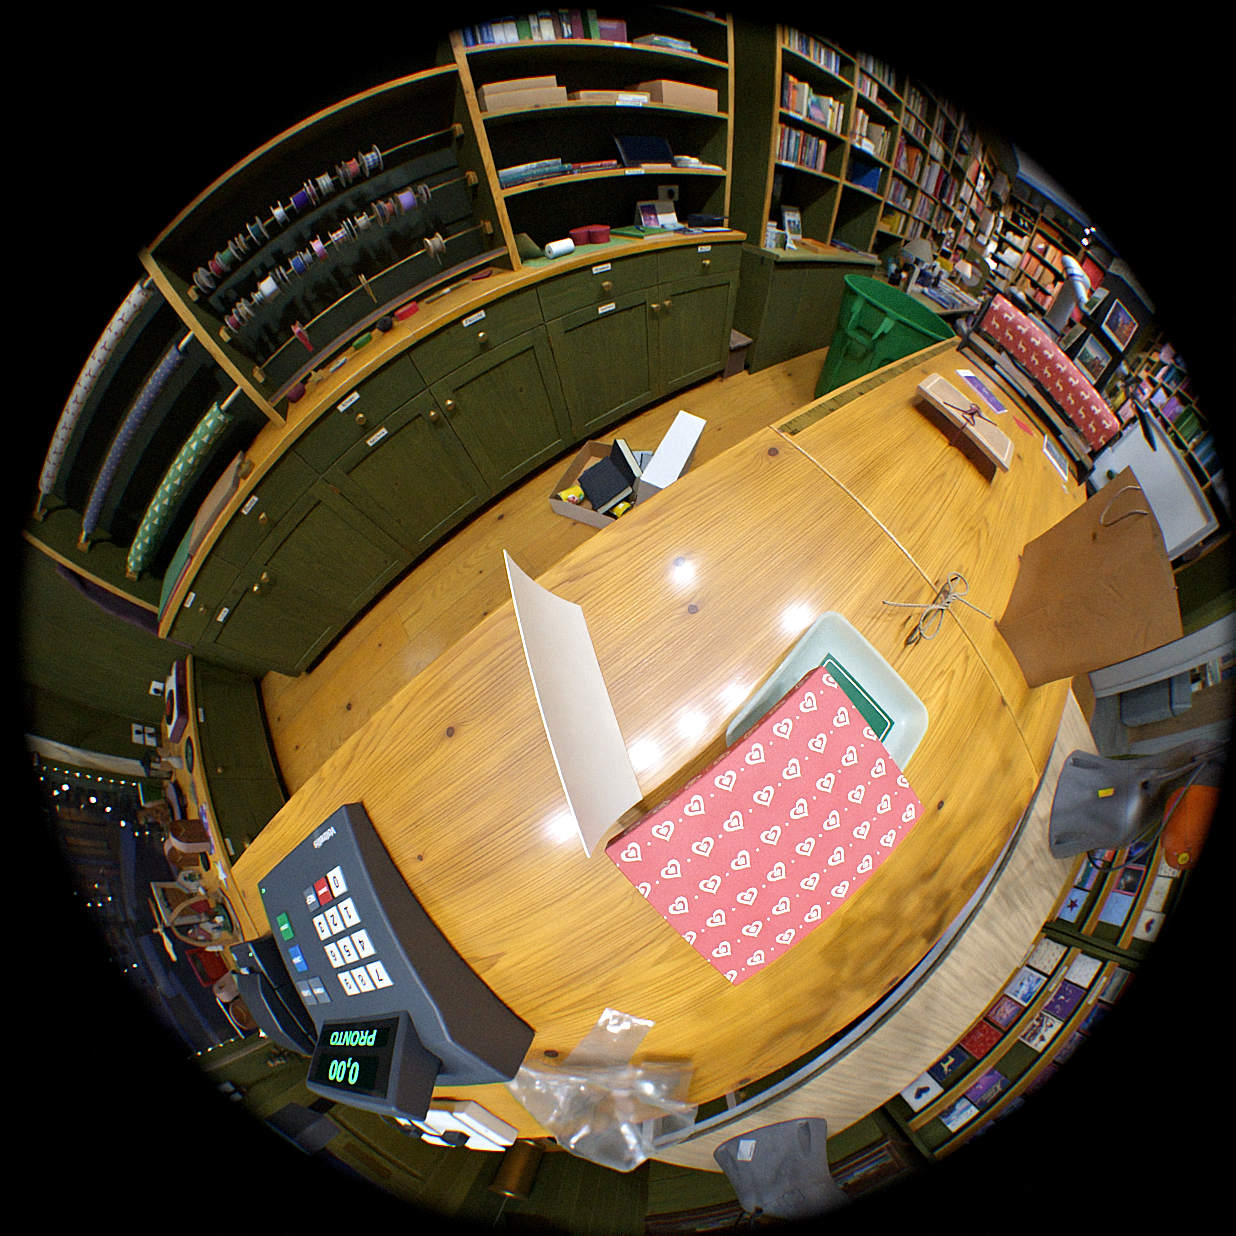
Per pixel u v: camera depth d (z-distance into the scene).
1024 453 0.363
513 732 0.290
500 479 1.328
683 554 0.328
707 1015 0.193
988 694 0.257
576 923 0.236
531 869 0.253
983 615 0.284
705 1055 0.171
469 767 0.283
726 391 1.628
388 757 0.288
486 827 0.266
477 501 1.337
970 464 0.351
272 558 0.780
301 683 1.307
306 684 1.303
